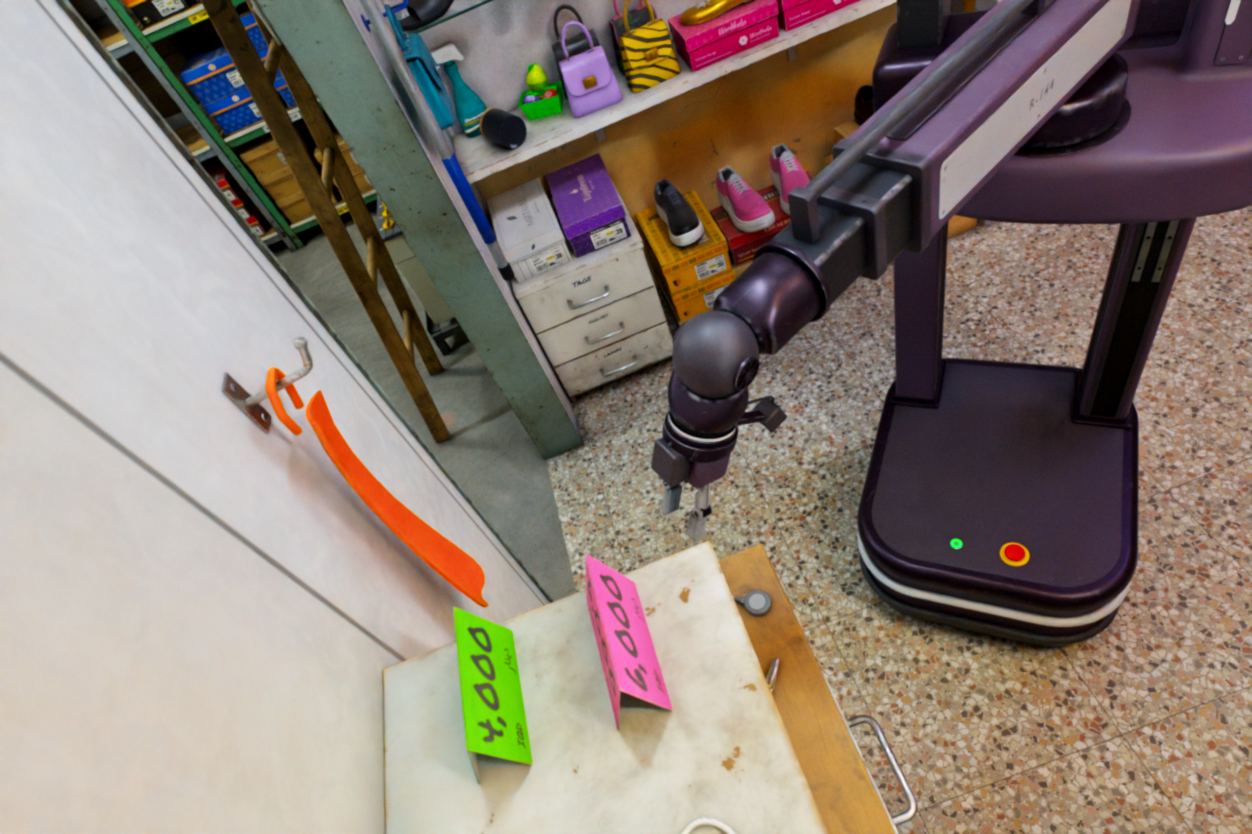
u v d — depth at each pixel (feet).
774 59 6.823
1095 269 6.645
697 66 5.890
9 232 1.081
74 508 1.002
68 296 1.148
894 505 4.759
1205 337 5.883
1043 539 4.339
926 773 4.536
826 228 2.075
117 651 0.980
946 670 4.877
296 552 1.493
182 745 1.024
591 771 1.369
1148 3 3.051
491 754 1.330
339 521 1.722
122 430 1.149
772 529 5.927
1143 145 2.575
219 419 1.413
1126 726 4.389
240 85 9.792
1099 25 2.402
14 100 1.202
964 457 4.831
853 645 5.157
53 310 1.106
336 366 2.059
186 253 1.529
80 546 0.987
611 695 1.414
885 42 3.504
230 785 1.080
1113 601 4.277
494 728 1.378
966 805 4.372
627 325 6.915
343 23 4.152
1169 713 4.367
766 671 2.712
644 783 1.329
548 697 1.487
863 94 6.906
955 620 4.730
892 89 3.410
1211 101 2.616
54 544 0.949
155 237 1.442
